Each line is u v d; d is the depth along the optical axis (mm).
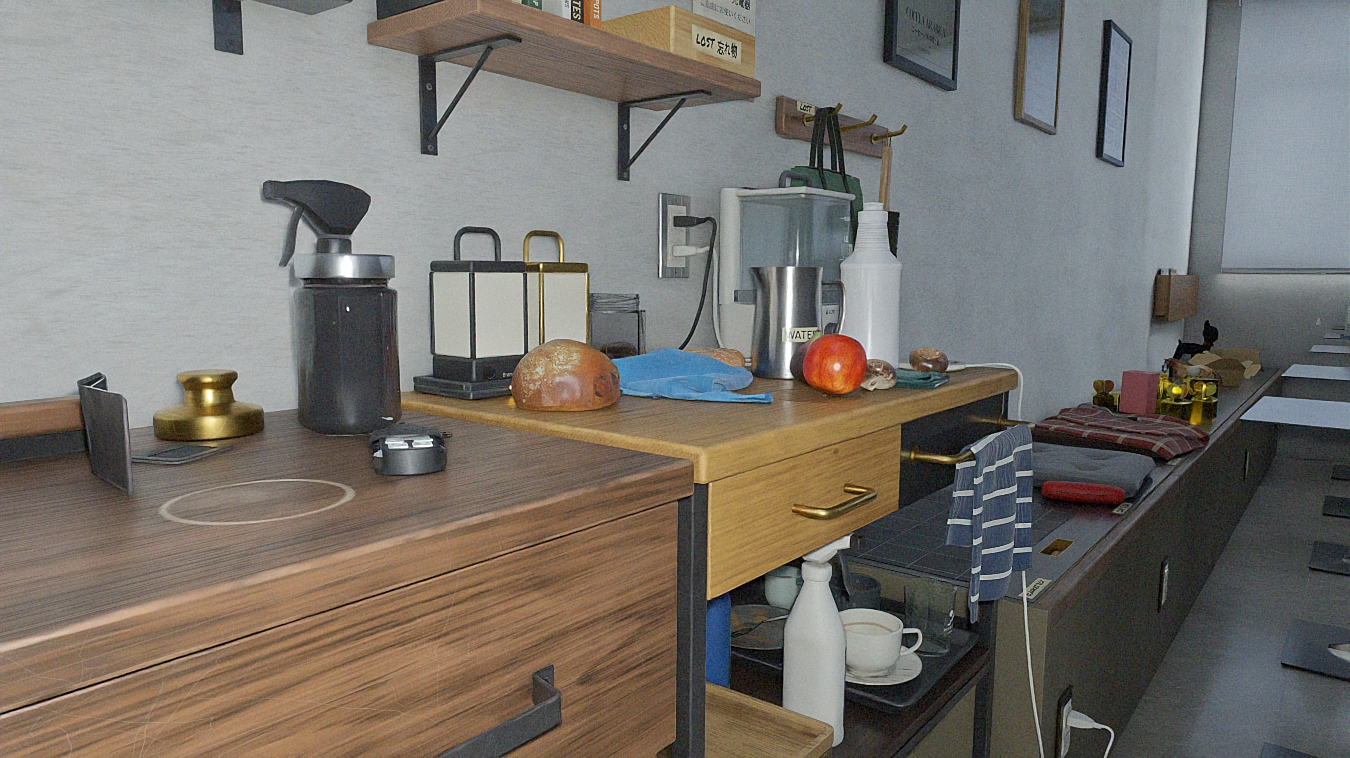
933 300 2043
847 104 1646
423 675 449
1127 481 1841
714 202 1341
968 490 1013
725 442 662
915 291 1958
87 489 503
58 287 680
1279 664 2114
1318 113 4344
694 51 1011
